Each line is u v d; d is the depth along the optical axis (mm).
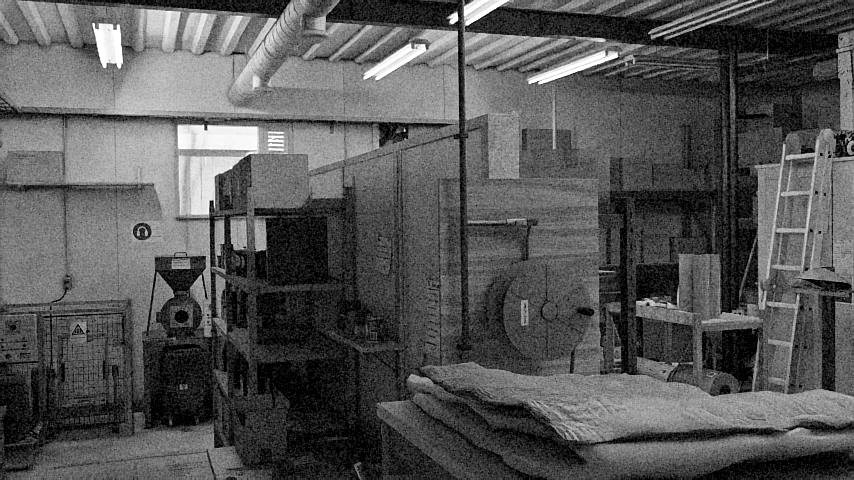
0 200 7601
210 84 8235
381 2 6241
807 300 5867
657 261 9479
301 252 3844
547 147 8897
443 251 2314
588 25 6864
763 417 681
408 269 3106
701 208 10315
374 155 3499
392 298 3310
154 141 8059
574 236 2458
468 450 780
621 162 9260
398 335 3231
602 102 9799
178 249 8152
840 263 5899
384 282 3412
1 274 7613
